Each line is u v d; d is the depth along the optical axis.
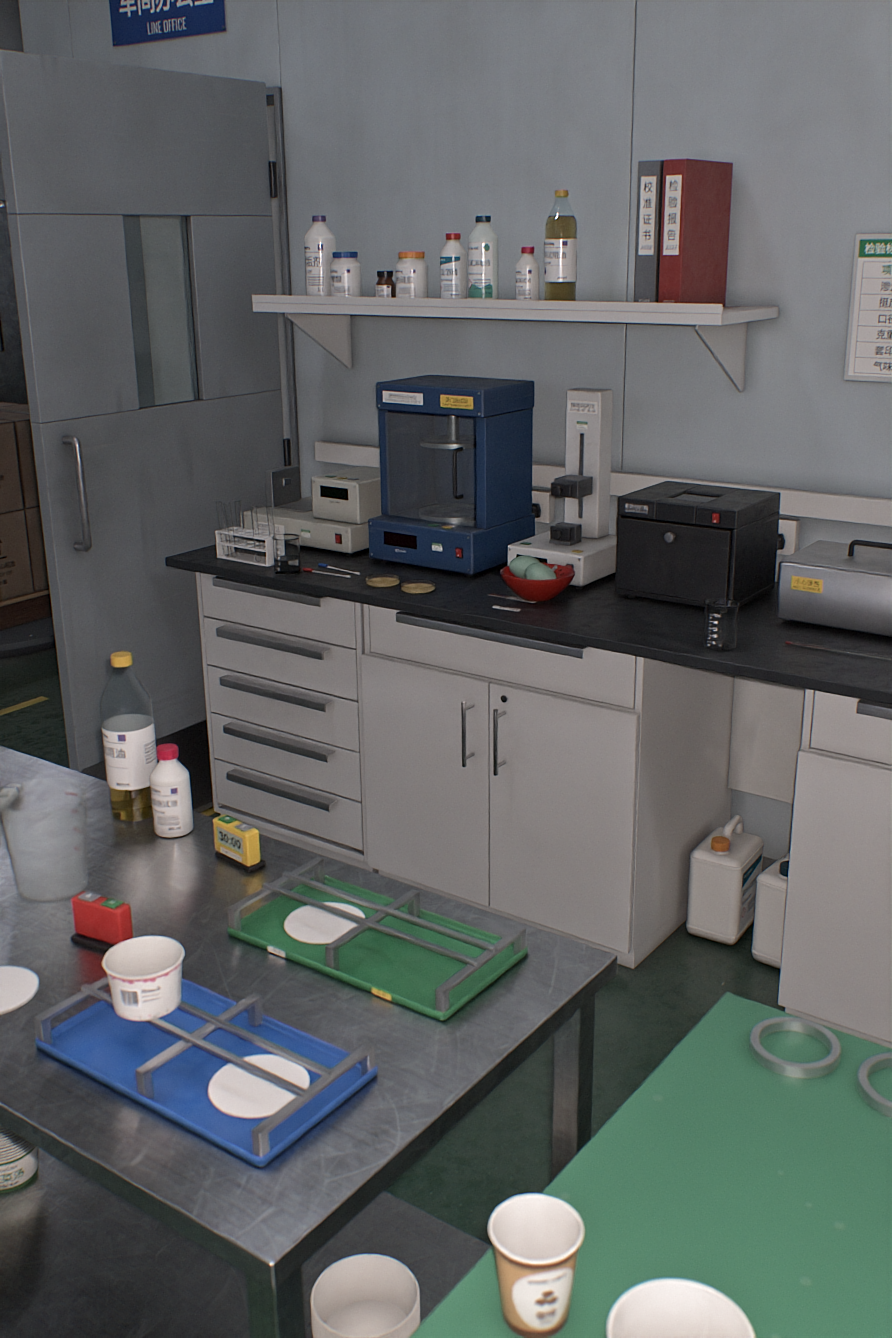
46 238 3.178
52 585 3.409
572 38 3.163
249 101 3.633
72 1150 1.330
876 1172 1.277
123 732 2.013
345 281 3.525
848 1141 1.321
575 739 2.989
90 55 4.126
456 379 3.388
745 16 2.909
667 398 3.267
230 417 3.789
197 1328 1.791
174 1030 1.441
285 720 3.575
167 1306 1.829
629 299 3.257
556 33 3.184
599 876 3.054
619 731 2.911
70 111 3.169
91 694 3.548
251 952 1.685
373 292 3.718
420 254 3.393
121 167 3.321
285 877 1.797
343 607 3.334
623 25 3.079
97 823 2.065
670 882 3.196
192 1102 1.388
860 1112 1.364
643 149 3.131
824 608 2.791
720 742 3.300
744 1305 1.120
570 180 3.265
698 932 3.240
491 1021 1.530
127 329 3.428
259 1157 1.290
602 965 1.645
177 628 3.766
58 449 3.317
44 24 4.210
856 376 2.970
